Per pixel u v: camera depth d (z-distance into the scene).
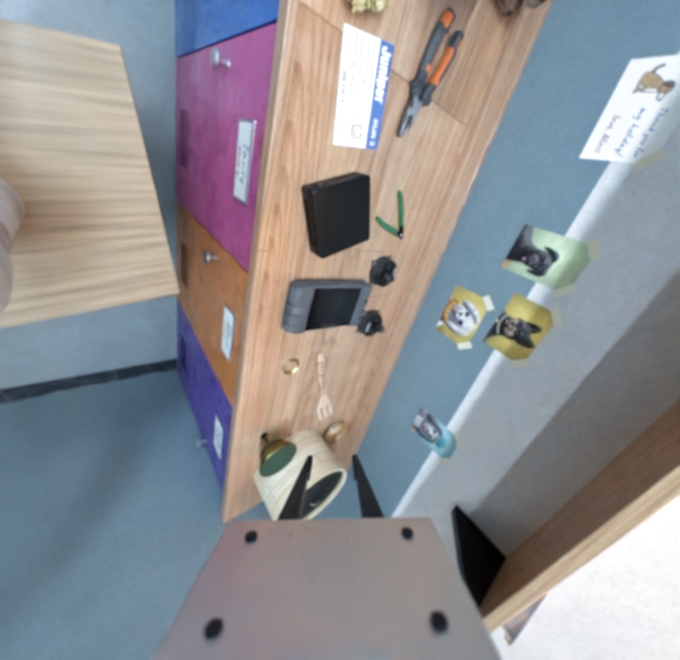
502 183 0.628
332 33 0.394
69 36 0.352
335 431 0.989
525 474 0.656
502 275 0.648
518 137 0.596
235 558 0.127
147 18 0.852
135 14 0.834
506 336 0.654
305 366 0.741
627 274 0.494
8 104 0.349
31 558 0.727
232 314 0.696
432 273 0.766
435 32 0.468
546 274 0.583
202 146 0.744
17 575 0.696
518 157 0.600
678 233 0.446
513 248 0.624
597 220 0.516
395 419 0.947
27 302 0.454
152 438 1.085
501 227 0.639
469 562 0.675
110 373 1.290
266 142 0.425
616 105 0.482
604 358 0.529
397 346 0.884
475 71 0.588
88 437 1.026
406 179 0.624
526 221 0.601
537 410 0.623
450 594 0.109
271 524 0.149
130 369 1.341
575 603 0.607
